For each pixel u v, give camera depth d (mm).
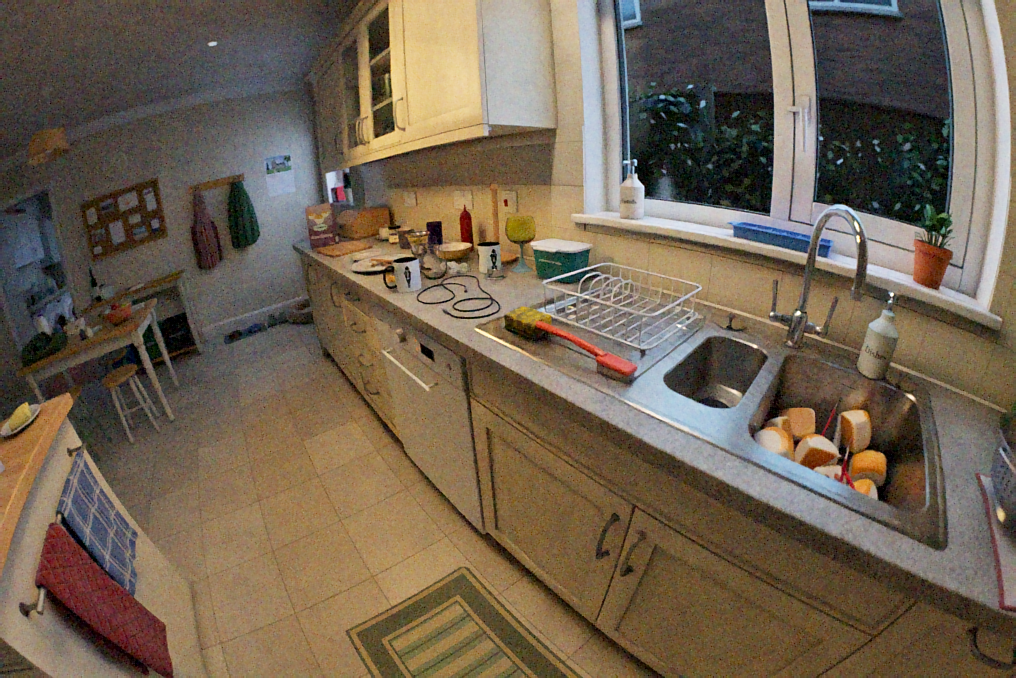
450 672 810
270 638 840
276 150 3173
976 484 217
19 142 1133
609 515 652
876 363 507
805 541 308
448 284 1206
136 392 1691
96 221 2128
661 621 614
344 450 1793
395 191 2221
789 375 673
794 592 353
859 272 429
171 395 2250
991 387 323
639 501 583
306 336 3173
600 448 625
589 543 743
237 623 860
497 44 912
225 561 1096
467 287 1164
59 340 1323
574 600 863
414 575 1151
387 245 1943
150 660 381
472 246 1634
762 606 401
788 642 364
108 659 299
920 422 379
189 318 2766
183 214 2752
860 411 527
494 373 748
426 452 1370
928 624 159
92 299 2111
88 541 434
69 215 1903
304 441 1850
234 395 2273
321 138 2230
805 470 375
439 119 1128
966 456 269
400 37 1154
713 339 764
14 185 1336
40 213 2803
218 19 1333
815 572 327
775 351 670
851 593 276
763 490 368
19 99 723
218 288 3200
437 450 1262
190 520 1250
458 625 965
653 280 1063
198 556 1084
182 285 2931
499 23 889
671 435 491
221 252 3089
